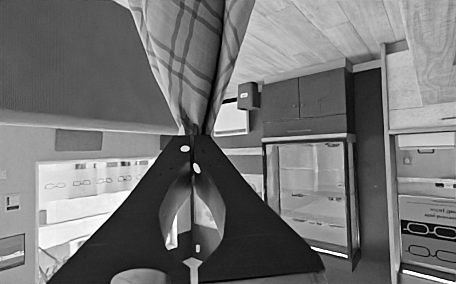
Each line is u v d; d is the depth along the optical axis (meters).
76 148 2.705
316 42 1.947
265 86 2.774
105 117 0.372
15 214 2.387
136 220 0.089
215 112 0.134
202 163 0.116
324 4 1.436
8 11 0.278
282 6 1.445
